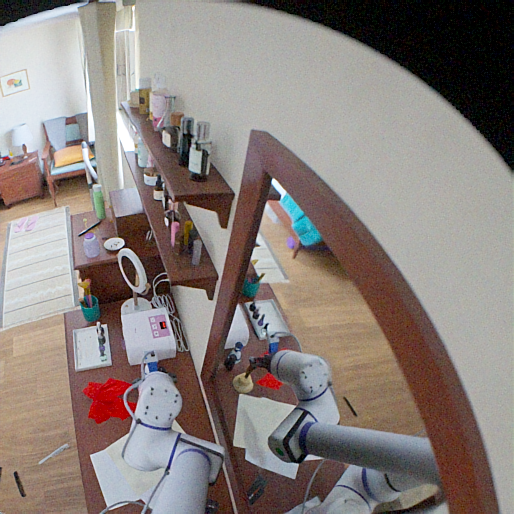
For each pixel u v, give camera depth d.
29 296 2.399
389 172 0.192
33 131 2.287
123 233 1.240
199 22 0.270
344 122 0.204
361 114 0.174
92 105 1.041
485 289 0.147
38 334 2.277
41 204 2.885
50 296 2.393
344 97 0.176
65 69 1.625
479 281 0.151
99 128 1.127
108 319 1.407
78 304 2.360
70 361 1.335
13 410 2.077
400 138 0.151
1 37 0.877
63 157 2.356
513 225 0.089
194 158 0.497
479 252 0.138
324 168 0.282
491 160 0.069
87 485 1.168
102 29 0.543
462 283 0.171
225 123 0.453
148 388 0.753
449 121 0.081
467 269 0.159
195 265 0.799
